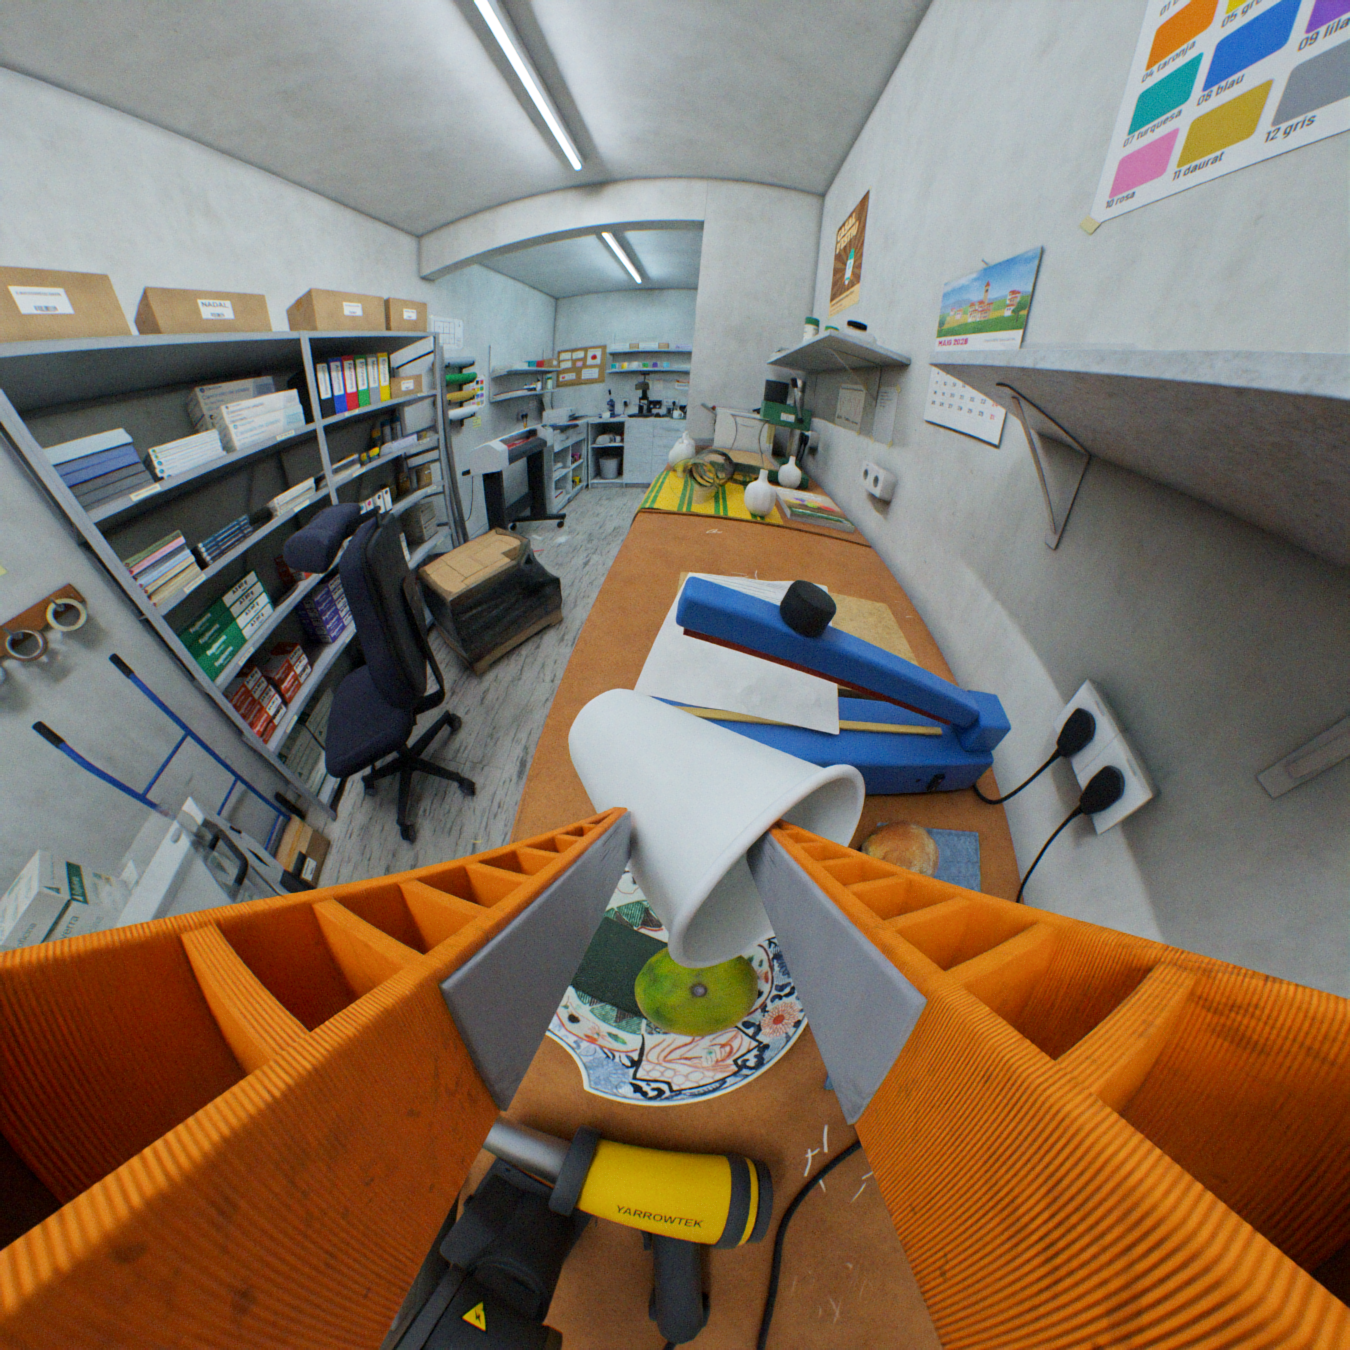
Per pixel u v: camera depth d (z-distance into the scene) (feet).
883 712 1.258
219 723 1.686
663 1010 0.496
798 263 2.625
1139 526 0.382
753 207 1.747
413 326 2.282
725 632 0.902
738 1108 0.465
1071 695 0.865
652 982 0.546
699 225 2.236
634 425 10.561
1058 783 0.880
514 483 9.364
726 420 4.548
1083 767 0.676
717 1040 0.592
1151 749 0.397
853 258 1.600
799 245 2.289
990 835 1.107
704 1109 0.466
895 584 2.545
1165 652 0.353
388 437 3.872
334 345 1.394
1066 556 0.828
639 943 0.744
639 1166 0.244
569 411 10.630
